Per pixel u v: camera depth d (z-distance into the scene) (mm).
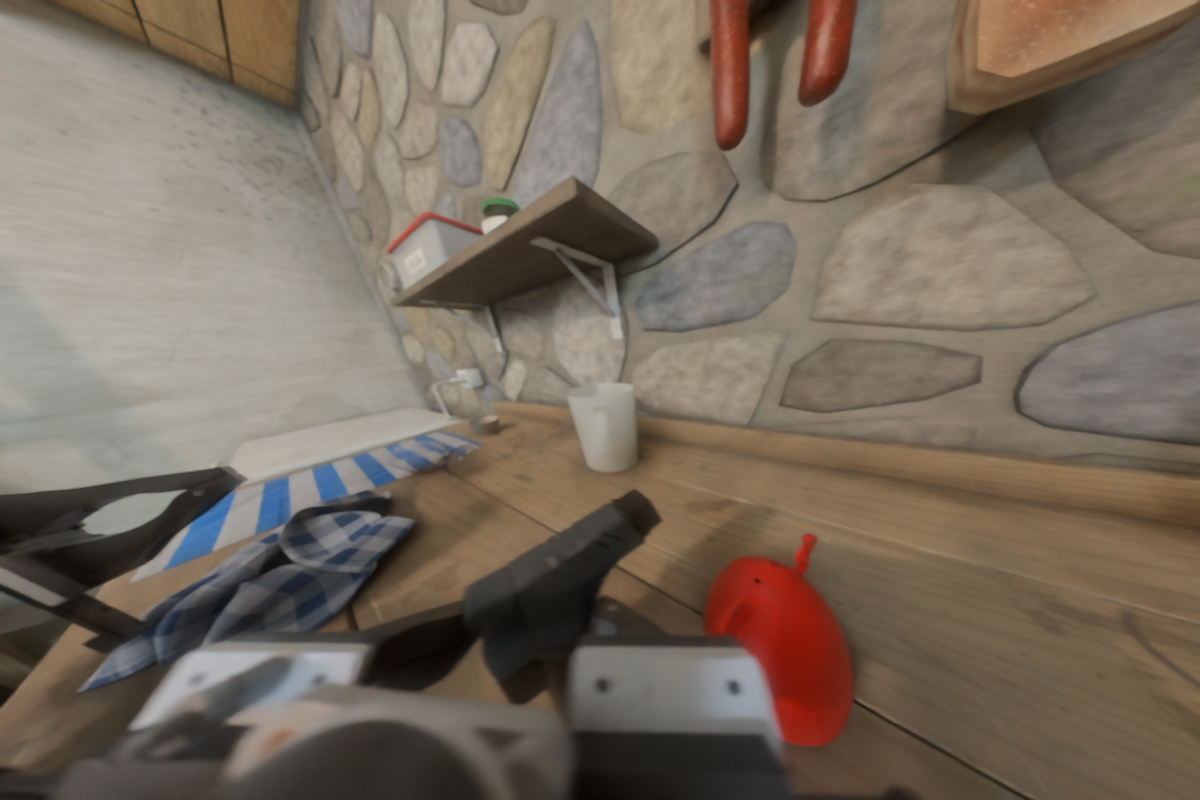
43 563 126
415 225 441
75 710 156
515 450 508
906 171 240
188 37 724
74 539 145
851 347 301
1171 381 201
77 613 134
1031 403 244
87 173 682
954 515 242
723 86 226
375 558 236
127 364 742
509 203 392
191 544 306
